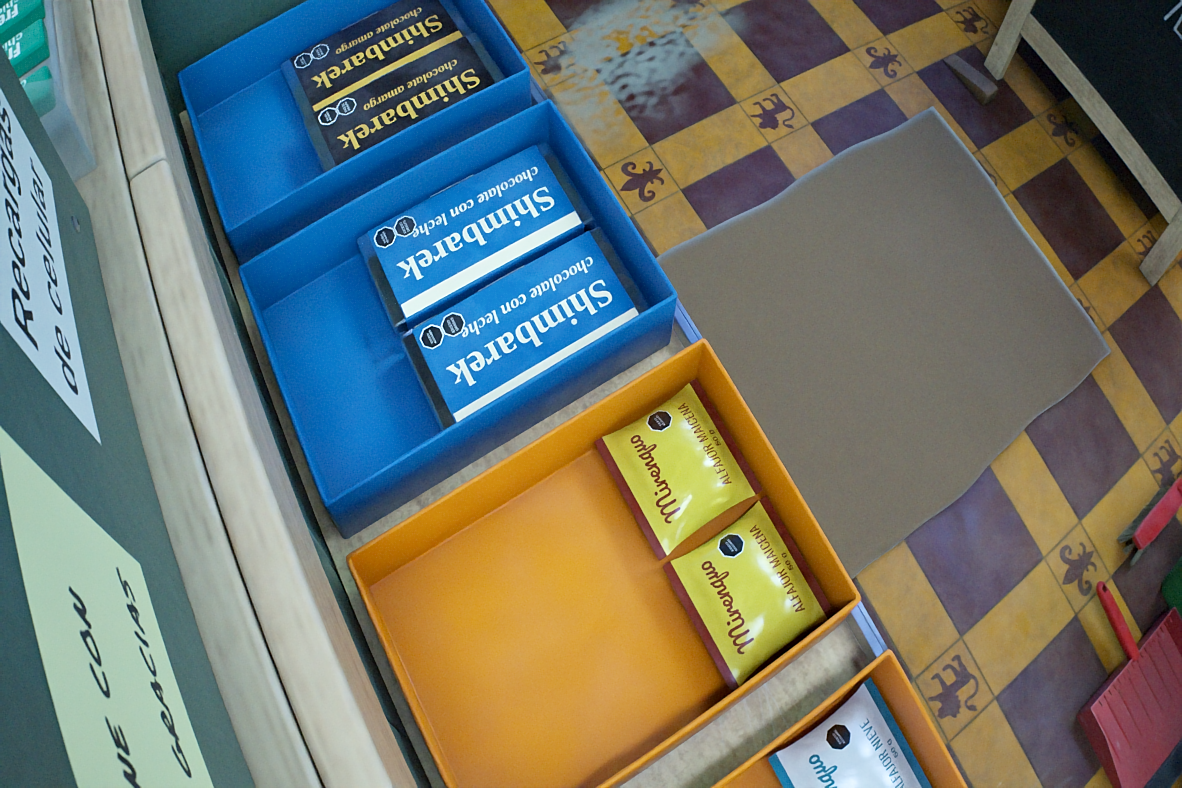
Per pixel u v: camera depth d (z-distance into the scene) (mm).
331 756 271
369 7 696
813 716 453
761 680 473
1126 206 1573
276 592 291
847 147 1592
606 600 525
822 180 1547
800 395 1386
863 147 1582
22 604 149
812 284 1466
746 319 1436
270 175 644
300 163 648
